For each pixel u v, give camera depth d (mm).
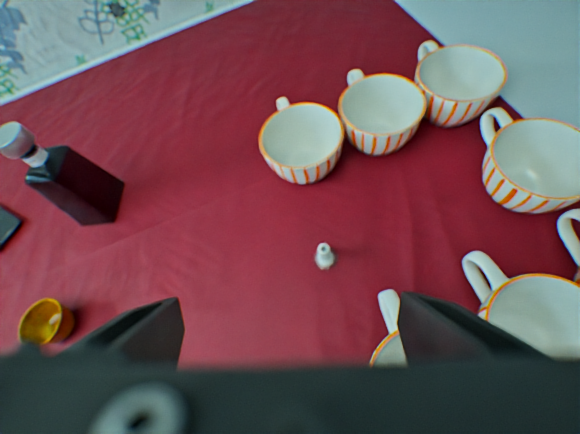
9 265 495
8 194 570
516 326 332
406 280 381
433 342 79
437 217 411
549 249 369
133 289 438
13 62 671
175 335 96
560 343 309
